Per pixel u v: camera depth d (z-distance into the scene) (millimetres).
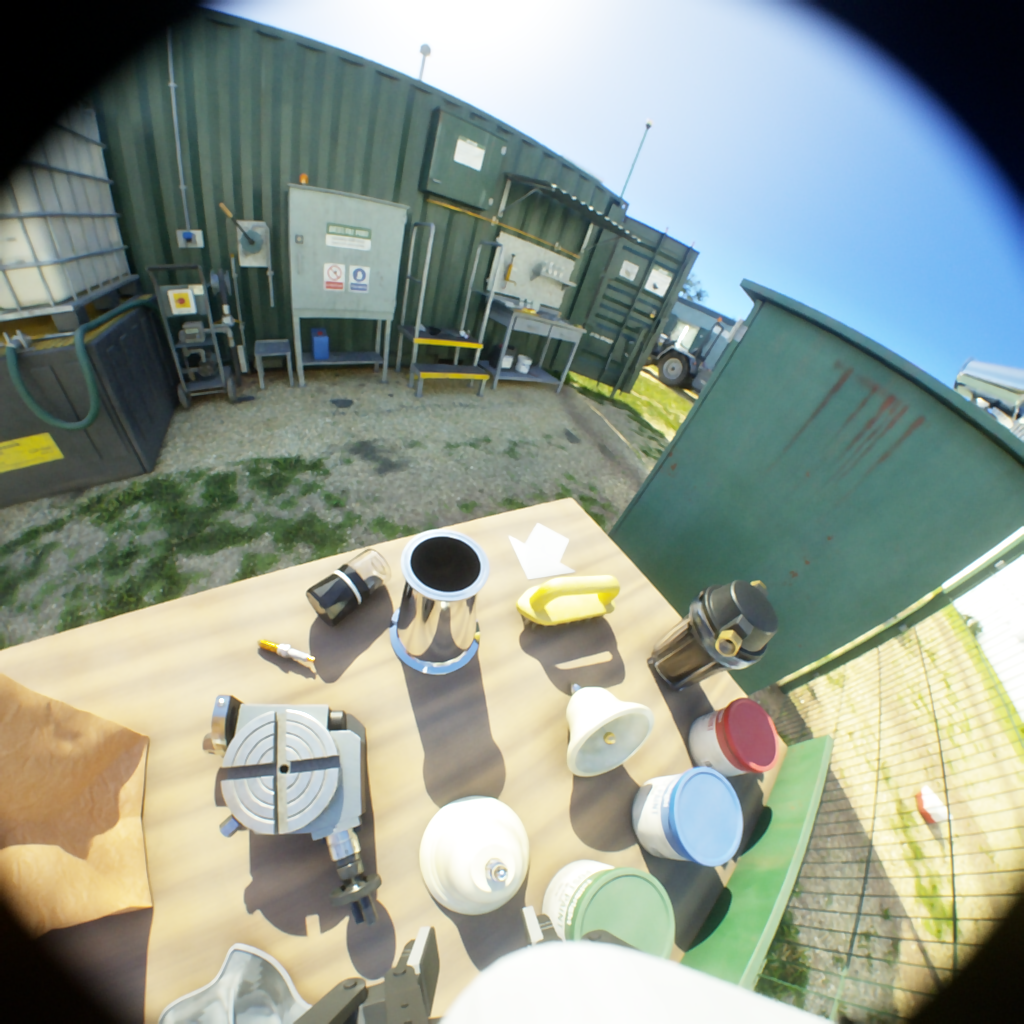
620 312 3915
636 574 581
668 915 173
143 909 119
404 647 349
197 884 149
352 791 215
